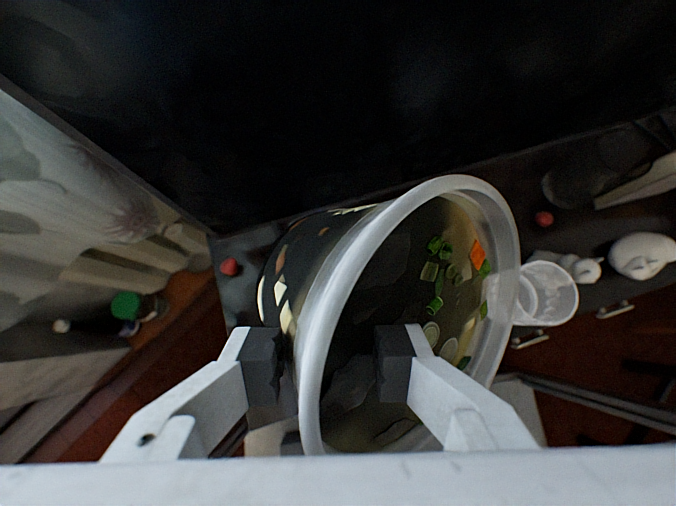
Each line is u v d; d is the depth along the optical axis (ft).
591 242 1.497
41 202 1.045
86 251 2.325
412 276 0.341
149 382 3.455
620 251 1.395
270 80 0.563
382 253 0.294
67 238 1.412
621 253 1.389
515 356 3.609
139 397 3.413
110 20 0.396
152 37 0.431
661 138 1.654
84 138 0.559
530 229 1.507
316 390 0.214
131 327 3.259
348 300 0.284
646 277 1.417
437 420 0.238
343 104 0.687
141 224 1.478
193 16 0.421
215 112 0.595
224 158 0.739
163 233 2.416
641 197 1.545
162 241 2.980
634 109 1.274
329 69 0.581
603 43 0.772
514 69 0.760
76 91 0.470
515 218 1.520
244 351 0.256
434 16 0.542
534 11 0.602
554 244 1.490
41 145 0.950
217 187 0.852
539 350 3.632
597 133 1.653
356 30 0.520
